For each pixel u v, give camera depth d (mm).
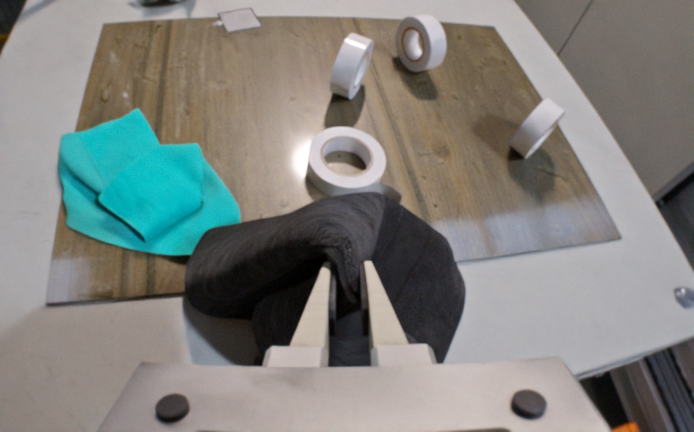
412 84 420
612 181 397
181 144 337
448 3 532
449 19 509
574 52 1123
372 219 221
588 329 303
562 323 303
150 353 250
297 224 178
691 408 1044
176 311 268
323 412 70
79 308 257
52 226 284
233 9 454
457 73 443
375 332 110
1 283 255
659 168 898
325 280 142
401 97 406
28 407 219
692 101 796
